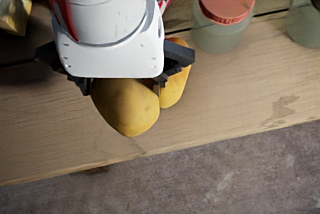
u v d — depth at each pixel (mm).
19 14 591
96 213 1325
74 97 601
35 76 607
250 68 609
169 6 629
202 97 600
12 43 618
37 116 595
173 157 1361
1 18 549
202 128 591
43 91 603
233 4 509
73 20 330
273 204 1330
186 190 1339
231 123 593
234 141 1371
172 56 446
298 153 1362
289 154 1362
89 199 1334
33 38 620
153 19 379
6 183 579
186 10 628
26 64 611
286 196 1335
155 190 1339
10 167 581
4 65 616
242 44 617
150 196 1336
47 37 620
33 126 592
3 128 592
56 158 583
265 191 1338
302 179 1345
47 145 587
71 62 426
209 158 1360
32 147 586
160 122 593
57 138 589
